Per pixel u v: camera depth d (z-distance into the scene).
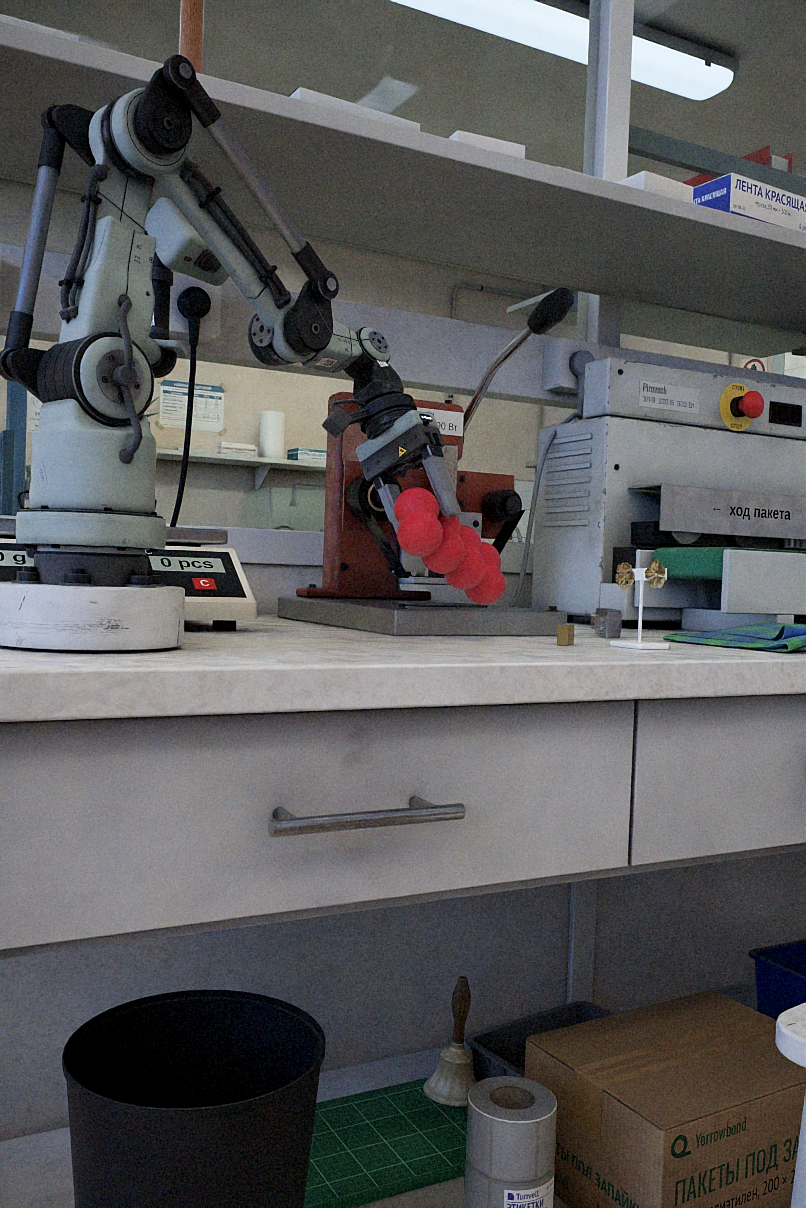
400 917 1.604
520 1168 1.000
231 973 1.478
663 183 1.311
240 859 0.721
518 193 1.238
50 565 0.763
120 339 0.774
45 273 1.239
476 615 1.097
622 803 0.880
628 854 0.893
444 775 0.796
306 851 0.744
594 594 1.414
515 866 0.831
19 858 0.652
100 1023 1.006
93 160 0.825
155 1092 1.051
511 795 0.826
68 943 0.688
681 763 0.910
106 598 0.737
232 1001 1.072
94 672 0.639
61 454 0.753
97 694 0.640
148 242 0.803
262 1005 1.063
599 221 1.326
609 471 1.403
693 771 0.917
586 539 1.432
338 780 0.754
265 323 0.902
